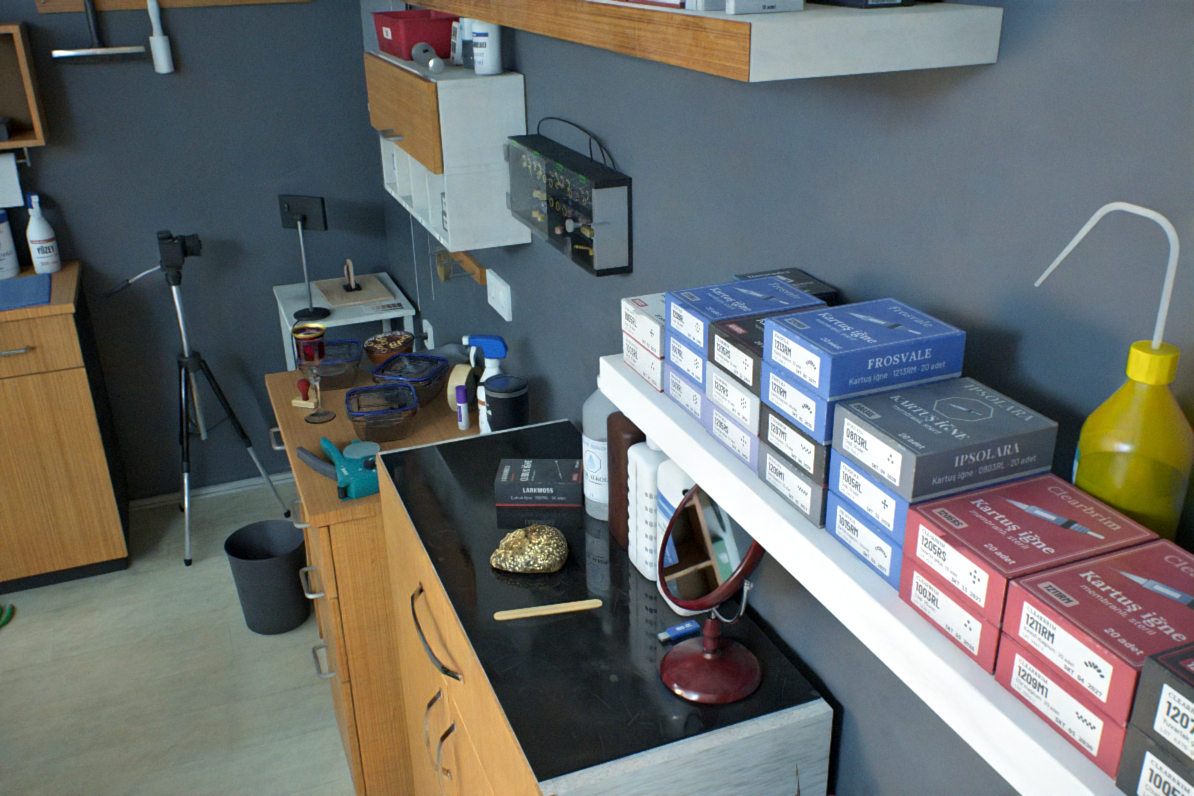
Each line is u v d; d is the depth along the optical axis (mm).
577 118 1819
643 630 1432
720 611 1468
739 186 1337
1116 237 810
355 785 2344
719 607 1477
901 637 748
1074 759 623
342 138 3541
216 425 3456
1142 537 703
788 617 1409
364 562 2136
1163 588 649
